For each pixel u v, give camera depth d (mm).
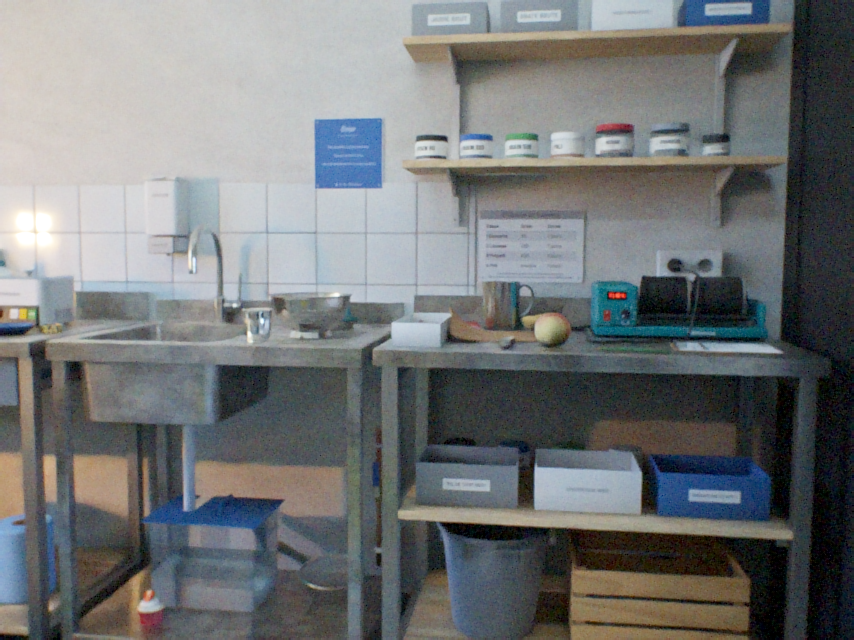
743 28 1987
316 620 2088
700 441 2303
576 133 2102
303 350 1845
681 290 2055
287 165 2412
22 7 2493
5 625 2032
